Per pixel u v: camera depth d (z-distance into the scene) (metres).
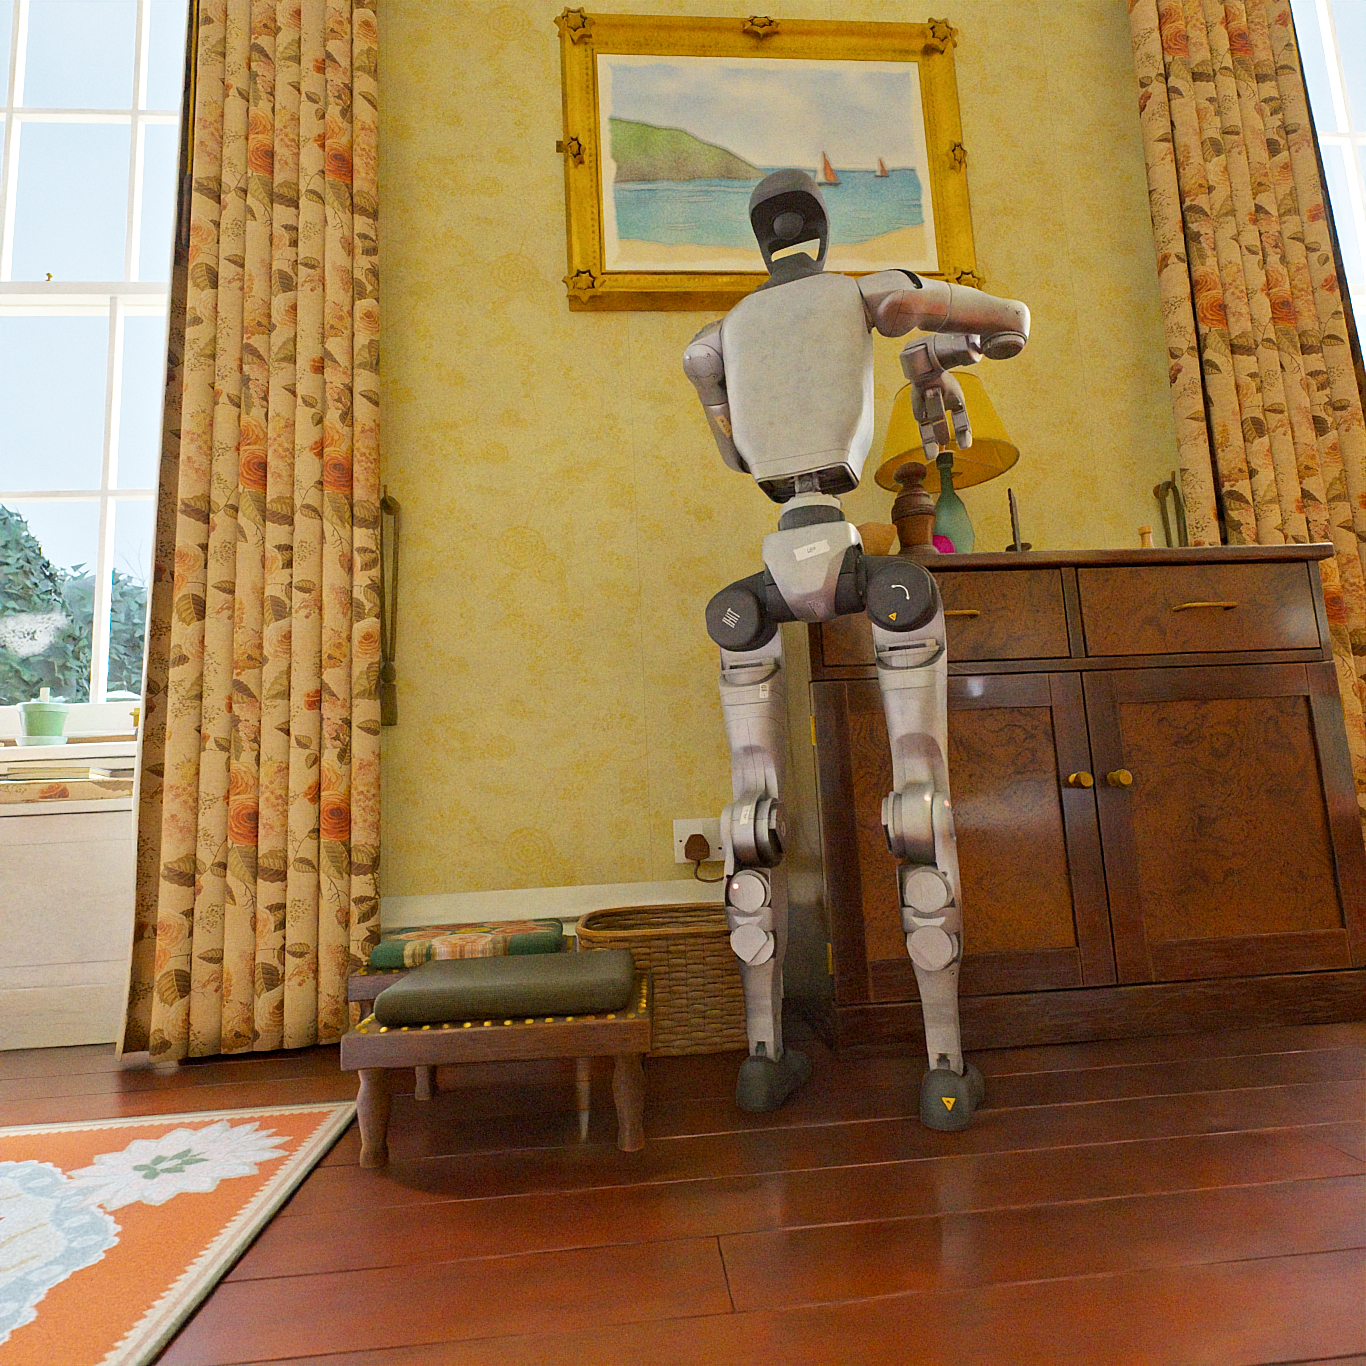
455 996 0.996
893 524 1.403
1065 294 1.971
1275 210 1.837
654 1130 1.022
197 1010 1.425
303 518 1.576
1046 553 1.370
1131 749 1.360
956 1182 0.847
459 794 1.697
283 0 1.723
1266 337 1.792
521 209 1.894
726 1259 0.727
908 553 1.389
